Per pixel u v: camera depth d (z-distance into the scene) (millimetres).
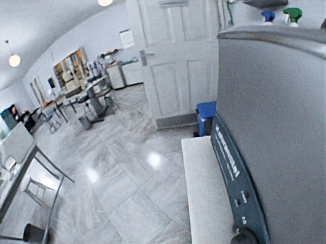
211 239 107
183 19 793
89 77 2072
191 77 1214
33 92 3336
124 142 1577
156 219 790
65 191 987
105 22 2392
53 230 521
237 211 99
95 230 677
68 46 2596
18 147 407
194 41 942
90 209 848
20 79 2321
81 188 1041
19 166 384
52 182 1074
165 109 1465
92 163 1336
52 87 3489
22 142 463
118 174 1181
